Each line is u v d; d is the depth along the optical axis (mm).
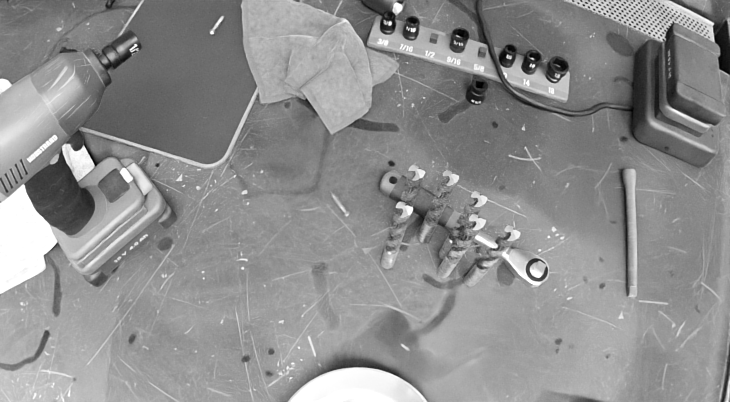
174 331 543
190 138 613
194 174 603
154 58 651
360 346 547
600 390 535
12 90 341
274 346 543
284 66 648
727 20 727
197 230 581
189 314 550
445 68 662
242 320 551
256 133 622
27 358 522
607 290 574
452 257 518
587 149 633
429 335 552
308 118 631
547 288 573
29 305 542
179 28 668
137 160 607
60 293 549
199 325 547
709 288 577
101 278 543
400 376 538
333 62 609
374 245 583
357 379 511
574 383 538
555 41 688
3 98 337
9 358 520
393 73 653
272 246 578
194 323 547
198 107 627
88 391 516
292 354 541
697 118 565
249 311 554
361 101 624
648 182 622
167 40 661
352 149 619
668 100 563
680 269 585
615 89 667
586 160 628
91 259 510
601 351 550
